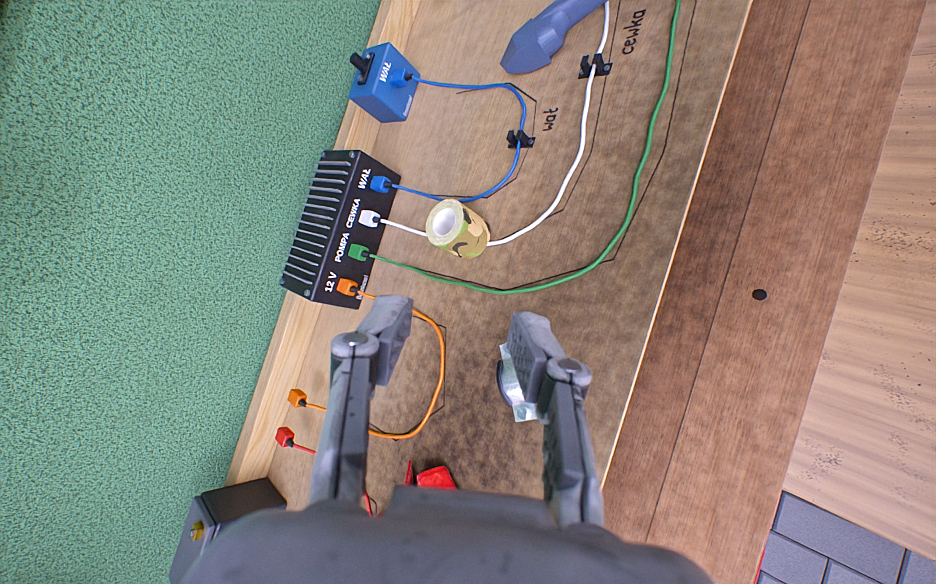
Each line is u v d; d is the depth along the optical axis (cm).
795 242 24.6
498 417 33.6
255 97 45.5
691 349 26.9
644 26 32.9
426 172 46.3
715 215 27.7
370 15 54.7
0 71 30.6
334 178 44.9
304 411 51.4
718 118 28.9
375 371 9.1
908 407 25.0
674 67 30.6
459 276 39.7
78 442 40.2
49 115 33.2
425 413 38.7
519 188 37.4
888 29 24.0
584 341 30.4
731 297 26.1
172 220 42.0
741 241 26.4
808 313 23.5
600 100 34.0
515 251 36.1
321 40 50.1
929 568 70.4
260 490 50.0
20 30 30.9
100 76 35.0
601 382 29.0
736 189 27.2
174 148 40.6
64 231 35.6
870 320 26.8
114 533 44.8
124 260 39.6
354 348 8.5
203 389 48.9
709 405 25.6
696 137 28.5
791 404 23.1
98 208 37.1
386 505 39.3
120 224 38.6
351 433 5.9
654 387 27.8
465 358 37.1
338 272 44.6
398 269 45.8
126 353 41.6
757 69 28.0
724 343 25.8
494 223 38.4
